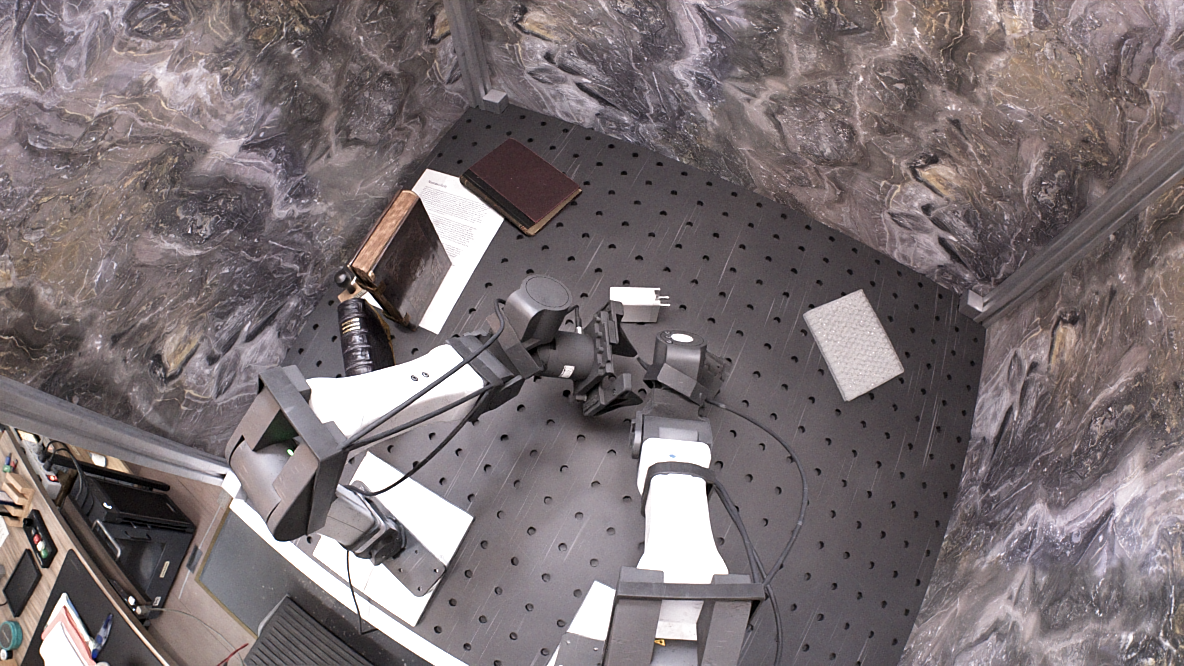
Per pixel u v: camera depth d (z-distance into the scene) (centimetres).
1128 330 42.2
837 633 64.4
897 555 68.5
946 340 82.5
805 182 85.8
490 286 89.7
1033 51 41.8
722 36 67.9
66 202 35.4
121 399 50.7
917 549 68.5
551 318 55.9
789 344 83.1
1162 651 22.5
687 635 65.1
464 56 92.3
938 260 82.2
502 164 95.1
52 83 28.8
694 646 32.6
